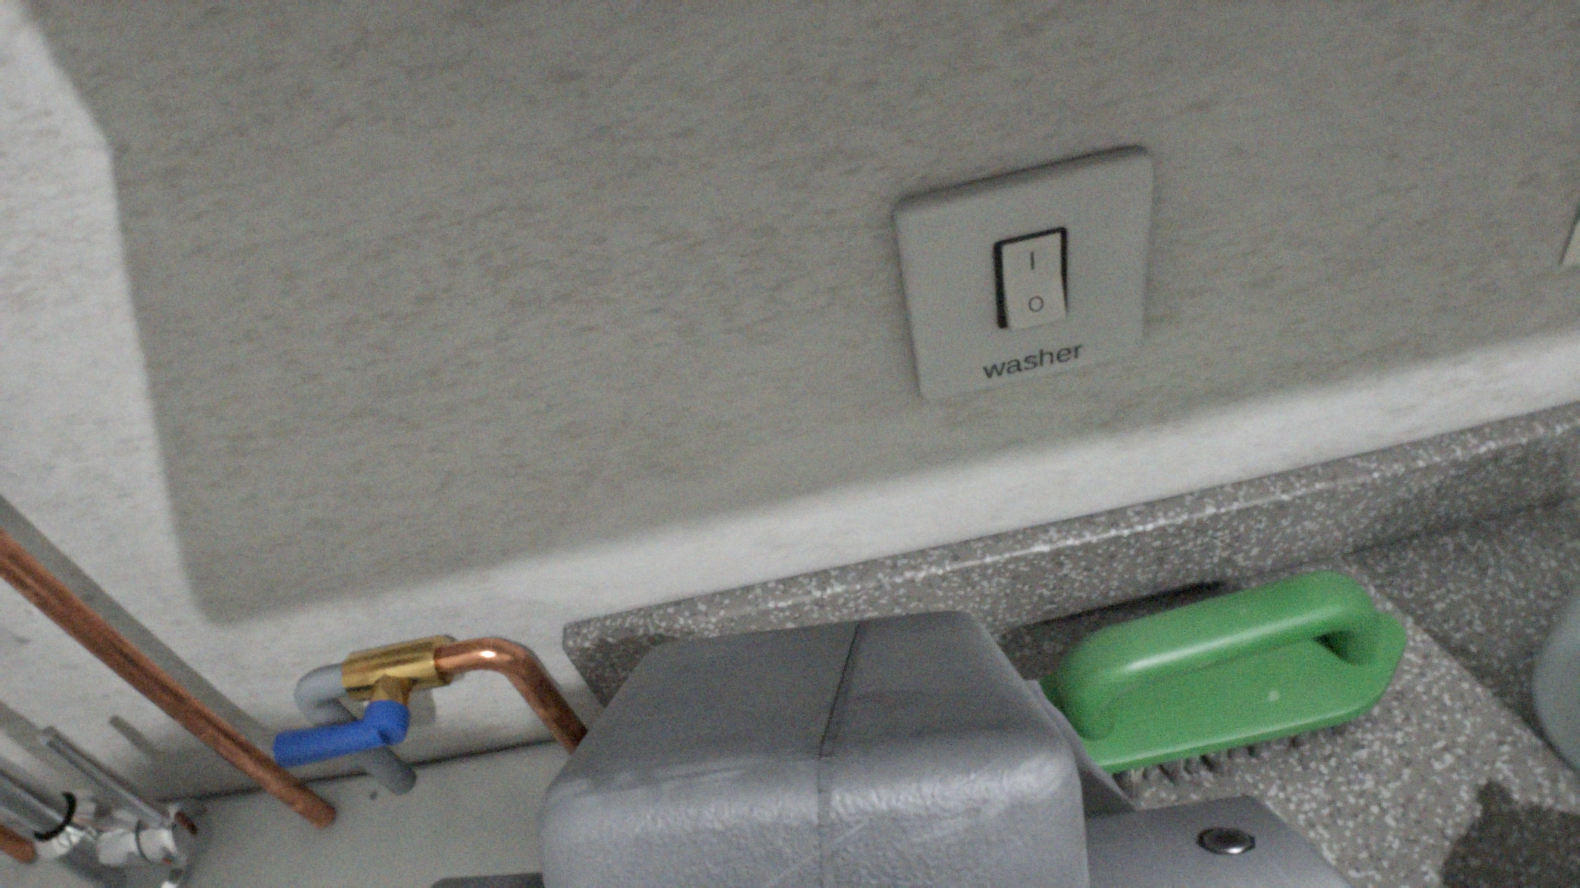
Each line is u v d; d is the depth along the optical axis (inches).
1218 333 13.91
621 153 11.05
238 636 16.92
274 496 14.47
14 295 11.41
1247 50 10.76
